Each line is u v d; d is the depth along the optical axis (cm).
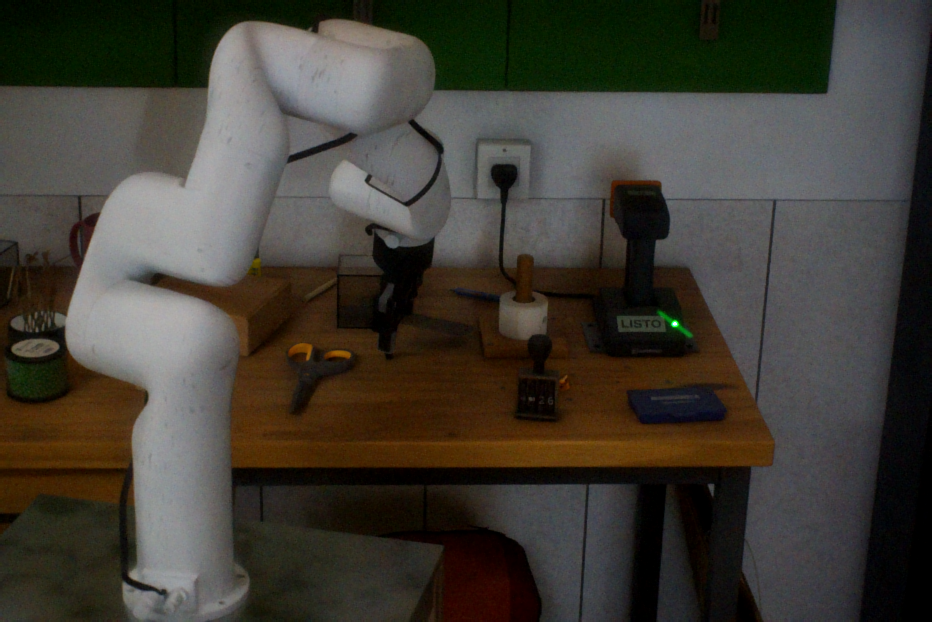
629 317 240.7
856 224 271.9
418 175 205.5
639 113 263.7
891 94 264.8
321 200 265.8
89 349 175.8
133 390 225.9
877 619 287.1
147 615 176.8
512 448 215.5
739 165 267.5
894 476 278.4
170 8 253.3
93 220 256.8
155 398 172.9
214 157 173.8
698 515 262.3
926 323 263.3
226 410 176.7
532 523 287.3
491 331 242.2
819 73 262.1
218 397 174.6
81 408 220.7
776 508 288.9
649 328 239.8
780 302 275.9
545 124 263.5
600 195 267.9
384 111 180.3
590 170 266.4
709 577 228.7
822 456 285.9
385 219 213.6
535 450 215.8
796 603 295.5
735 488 222.6
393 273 227.8
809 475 287.0
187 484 176.2
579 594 292.6
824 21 259.3
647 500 279.5
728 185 268.5
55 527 197.4
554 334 241.8
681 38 259.0
